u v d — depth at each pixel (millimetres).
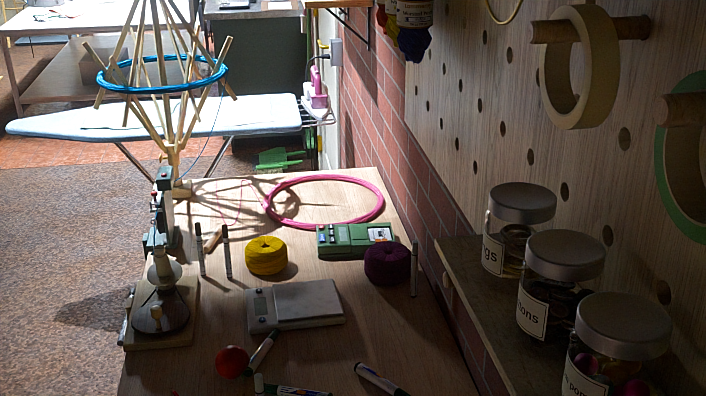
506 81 919
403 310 1498
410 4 1129
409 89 1493
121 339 2772
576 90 722
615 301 545
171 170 1717
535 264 611
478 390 1278
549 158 801
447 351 1373
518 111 885
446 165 1243
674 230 568
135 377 1314
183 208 1943
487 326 681
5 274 3264
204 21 6680
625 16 617
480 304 714
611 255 674
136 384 1296
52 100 4964
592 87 551
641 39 596
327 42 3362
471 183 1104
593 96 555
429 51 1308
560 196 779
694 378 555
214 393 1272
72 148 4668
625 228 644
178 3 5486
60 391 2544
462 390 1273
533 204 697
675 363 580
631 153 624
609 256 678
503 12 911
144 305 1493
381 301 1529
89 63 5113
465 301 726
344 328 1443
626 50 620
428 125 1351
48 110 5376
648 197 602
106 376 2615
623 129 640
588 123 581
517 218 690
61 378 2608
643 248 616
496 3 934
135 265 3325
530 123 849
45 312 2988
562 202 775
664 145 456
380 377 1278
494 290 736
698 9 517
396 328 1442
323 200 1980
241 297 1548
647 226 607
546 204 696
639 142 610
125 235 3589
